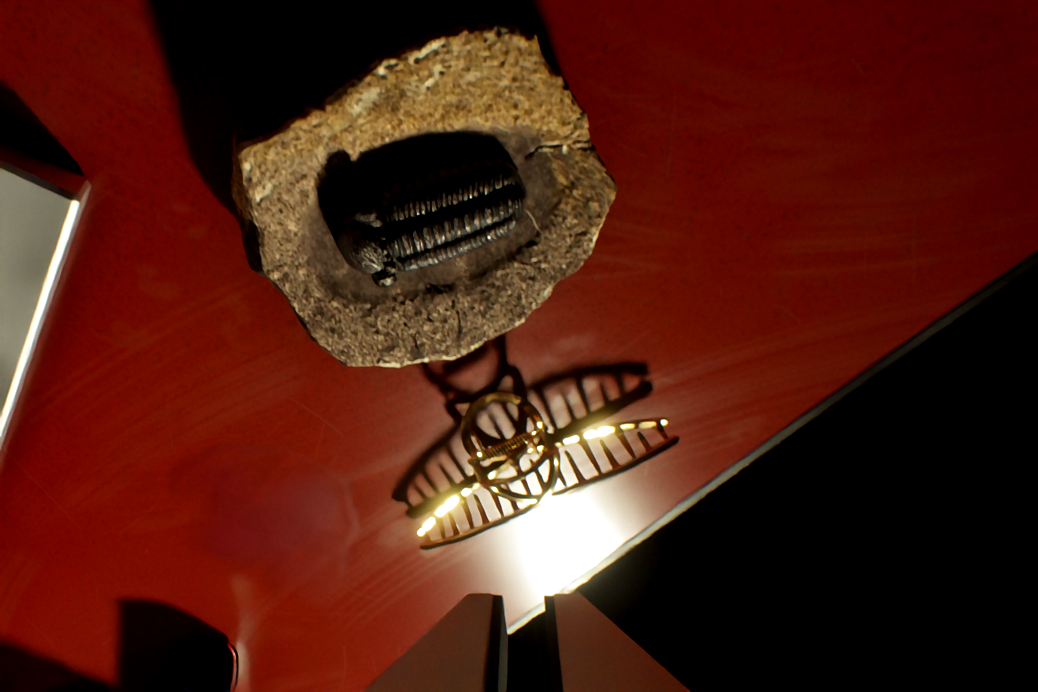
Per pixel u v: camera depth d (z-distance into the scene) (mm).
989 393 1278
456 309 171
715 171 175
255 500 244
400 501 251
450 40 129
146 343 197
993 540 1258
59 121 156
